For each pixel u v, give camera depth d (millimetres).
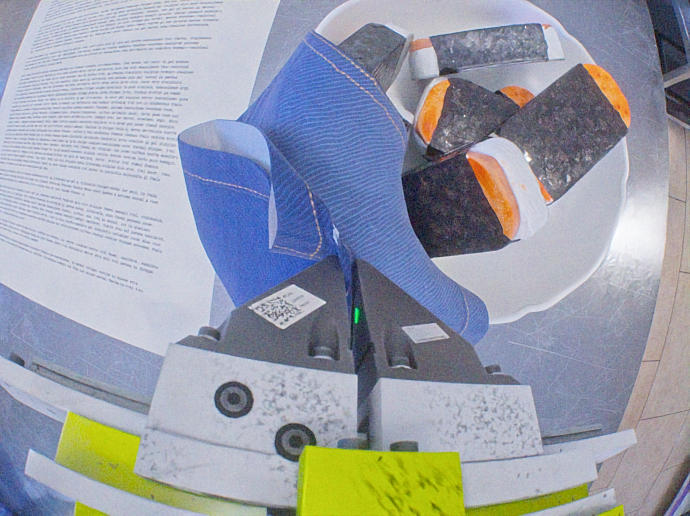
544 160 161
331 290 113
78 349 269
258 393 70
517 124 160
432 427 73
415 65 195
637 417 1176
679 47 810
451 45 179
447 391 80
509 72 227
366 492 51
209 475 54
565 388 257
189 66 245
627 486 1210
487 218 155
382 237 159
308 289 111
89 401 64
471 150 152
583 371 255
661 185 239
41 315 269
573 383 256
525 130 160
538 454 71
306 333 91
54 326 269
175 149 251
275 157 120
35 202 259
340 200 151
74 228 259
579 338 253
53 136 253
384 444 68
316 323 97
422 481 54
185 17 241
